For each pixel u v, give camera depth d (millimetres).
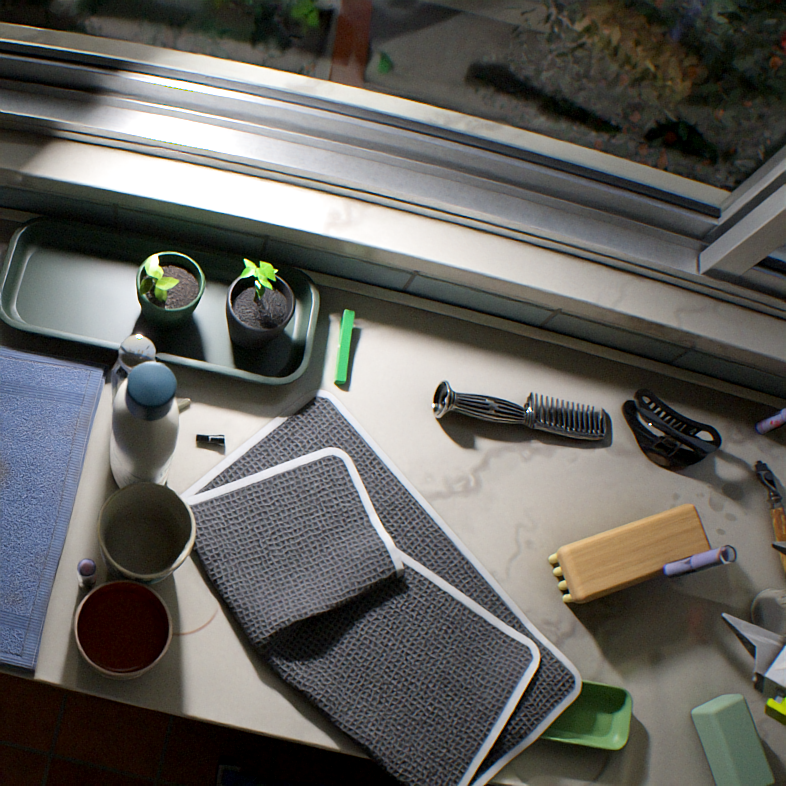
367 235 778
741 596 772
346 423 828
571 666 750
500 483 811
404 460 821
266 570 797
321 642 781
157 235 883
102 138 801
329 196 789
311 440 826
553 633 776
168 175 801
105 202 846
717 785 729
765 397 811
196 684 785
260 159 774
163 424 671
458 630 776
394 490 812
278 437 829
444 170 765
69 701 1628
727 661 759
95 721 1617
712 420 813
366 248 782
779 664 588
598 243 741
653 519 754
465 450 820
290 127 782
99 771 1596
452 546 797
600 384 828
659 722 751
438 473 816
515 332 841
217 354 850
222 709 778
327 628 783
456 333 847
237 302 807
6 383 846
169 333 857
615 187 727
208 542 800
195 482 826
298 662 775
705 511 793
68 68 780
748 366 783
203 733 1602
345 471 816
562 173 732
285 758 1584
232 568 795
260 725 773
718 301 748
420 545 798
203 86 767
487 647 770
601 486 805
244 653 789
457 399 805
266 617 773
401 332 850
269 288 809
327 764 1577
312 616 787
